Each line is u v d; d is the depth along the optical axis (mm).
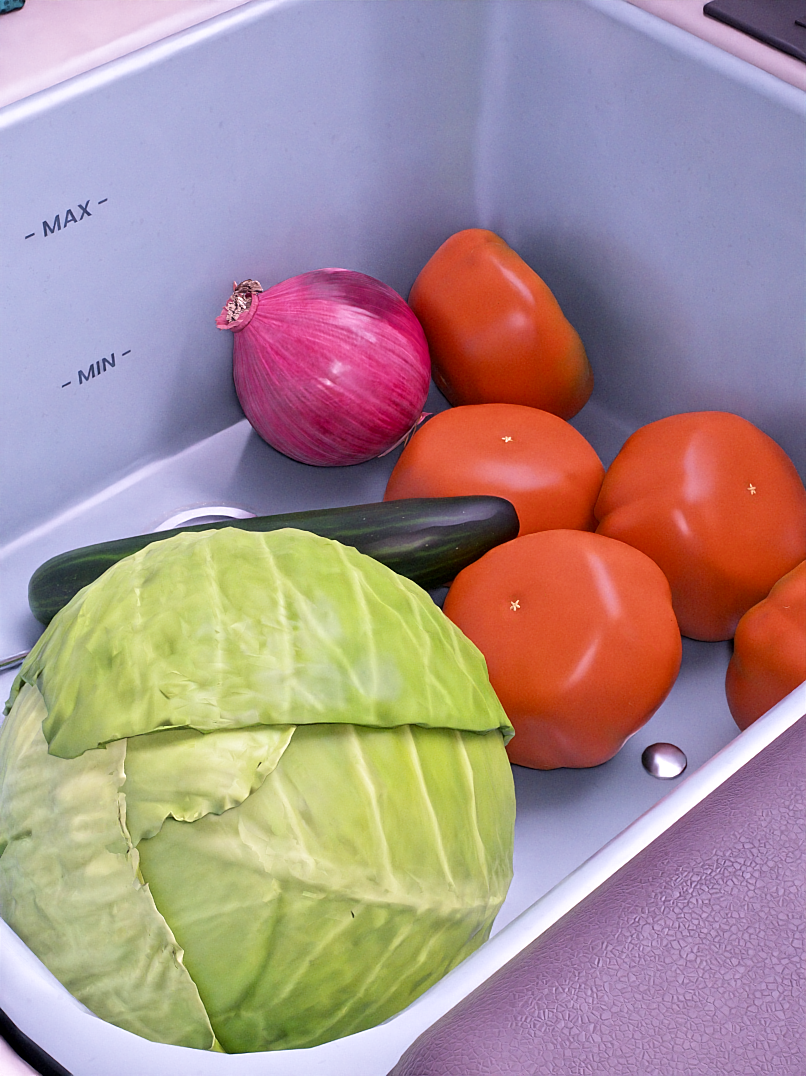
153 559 548
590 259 819
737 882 359
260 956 495
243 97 760
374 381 760
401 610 537
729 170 741
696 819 376
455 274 785
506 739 583
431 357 808
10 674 731
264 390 768
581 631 656
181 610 513
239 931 492
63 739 504
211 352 815
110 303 761
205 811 482
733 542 704
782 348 758
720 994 342
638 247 795
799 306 743
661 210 776
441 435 751
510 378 780
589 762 672
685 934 351
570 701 655
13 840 524
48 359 752
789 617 648
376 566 562
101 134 718
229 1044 511
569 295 839
